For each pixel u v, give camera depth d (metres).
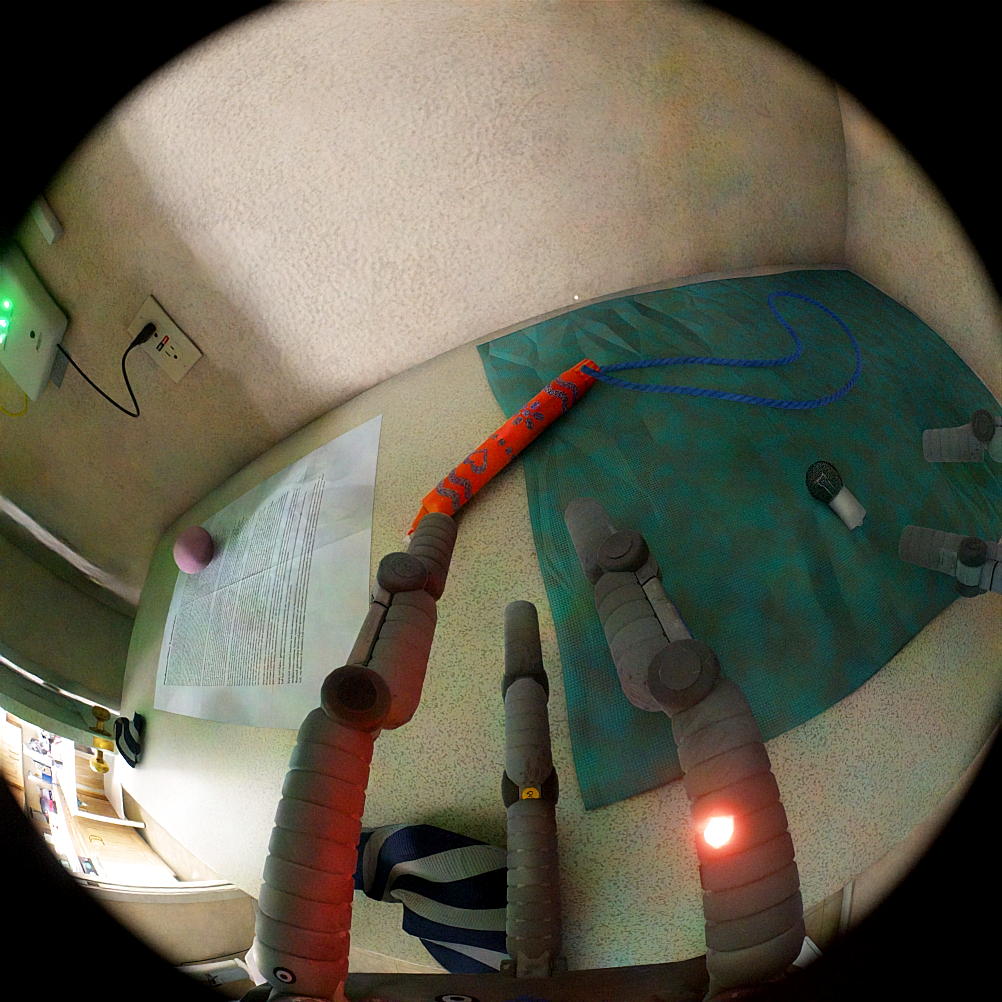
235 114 0.086
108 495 0.393
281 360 0.332
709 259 0.286
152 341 0.239
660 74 0.097
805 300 0.216
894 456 0.116
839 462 0.138
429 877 0.086
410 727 0.159
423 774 0.142
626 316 0.287
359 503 0.272
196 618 0.291
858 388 0.150
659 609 0.070
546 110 0.155
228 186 0.151
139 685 0.284
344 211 0.218
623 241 0.277
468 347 0.354
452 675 0.169
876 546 0.105
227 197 0.160
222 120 0.085
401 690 0.064
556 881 0.056
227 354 0.301
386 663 0.067
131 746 0.198
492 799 0.125
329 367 0.357
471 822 0.121
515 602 0.150
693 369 0.220
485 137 0.179
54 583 0.521
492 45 0.089
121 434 0.317
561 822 0.109
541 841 0.067
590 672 0.144
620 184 0.221
